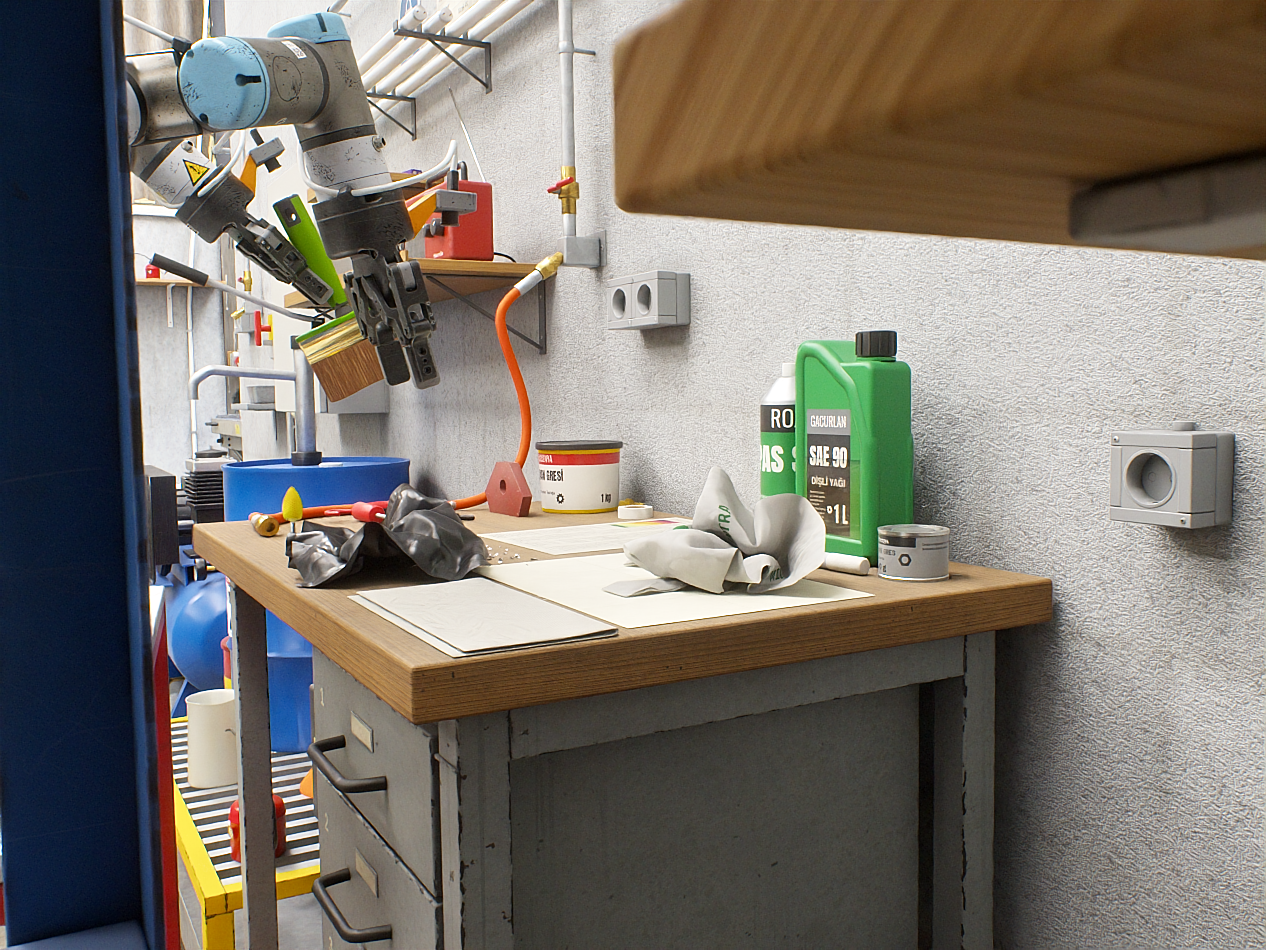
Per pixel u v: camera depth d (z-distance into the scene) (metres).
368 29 2.755
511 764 0.834
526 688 0.757
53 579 0.297
